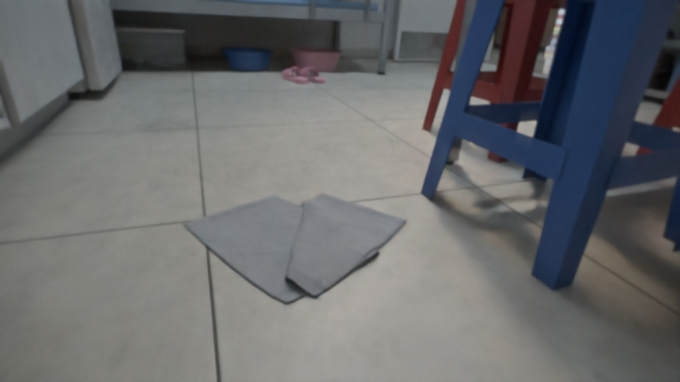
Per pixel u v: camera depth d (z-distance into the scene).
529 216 0.760
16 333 0.430
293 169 0.920
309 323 0.469
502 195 0.846
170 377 0.391
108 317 0.460
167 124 1.208
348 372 0.407
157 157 0.946
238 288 0.520
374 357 0.427
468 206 0.787
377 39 3.292
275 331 0.454
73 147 0.979
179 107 1.415
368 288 0.534
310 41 3.107
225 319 0.467
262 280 0.532
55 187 0.767
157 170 0.872
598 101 0.479
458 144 0.977
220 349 0.426
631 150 1.215
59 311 0.464
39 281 0.511
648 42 0.450
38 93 0.955
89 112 1.290
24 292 0.491
